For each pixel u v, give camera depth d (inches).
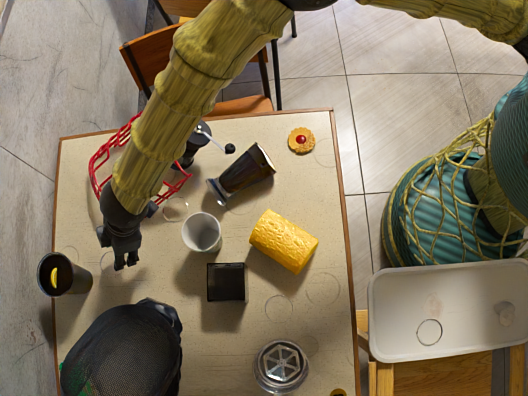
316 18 78.37
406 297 35.62
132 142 23.10
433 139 70.20
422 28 76.51
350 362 34.42
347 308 35.70
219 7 17.14
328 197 38.39
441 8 18.66
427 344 34.34
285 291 36.48
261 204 38.65
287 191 38.80
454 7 19.23
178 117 20.82
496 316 34.34
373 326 34.77
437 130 70.59
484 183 53.06
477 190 55.70
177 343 32.60
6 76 32.33
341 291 36.13
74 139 41.89
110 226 29.49
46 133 40.19
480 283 35.31
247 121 40.89
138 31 72.20
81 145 41.63
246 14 16.56
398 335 34.80
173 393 32.06
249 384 34.51
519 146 27.82
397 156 69.82
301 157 39.56
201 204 39.03
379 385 34.08
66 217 39.67
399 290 35.84
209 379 34.83
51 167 41.10
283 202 38.56
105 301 37.22
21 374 30.58
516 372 32.96
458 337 34.22
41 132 39.14
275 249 34.60
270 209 38.47
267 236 34.66
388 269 35.94
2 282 30.50
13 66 33.40
